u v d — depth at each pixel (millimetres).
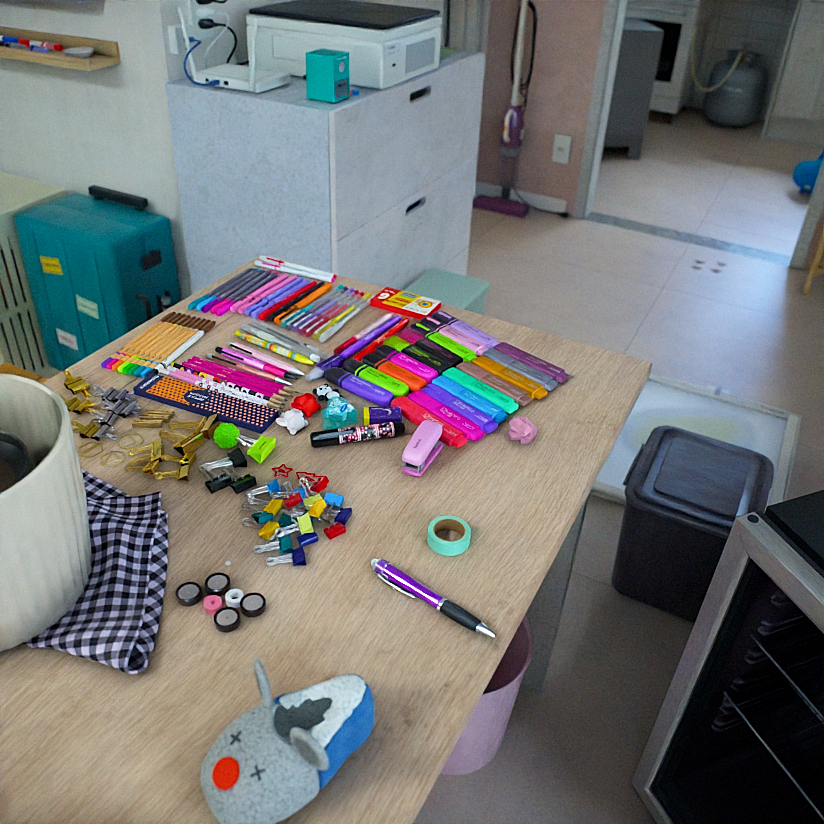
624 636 1627
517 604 728
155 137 1922
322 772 549
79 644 653
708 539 1515
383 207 1946
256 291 1205
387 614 713
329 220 1773
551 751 1407
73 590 685
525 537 801
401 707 634
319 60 1641
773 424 2262
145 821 549
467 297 2138
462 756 1320
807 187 3926
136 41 1798
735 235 3461
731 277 3095
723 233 3474
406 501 839
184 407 958
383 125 1822
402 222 2066
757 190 3980
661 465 1643
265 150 1758
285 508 824
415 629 700
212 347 1084
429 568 761
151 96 1861
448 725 622
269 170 1782
